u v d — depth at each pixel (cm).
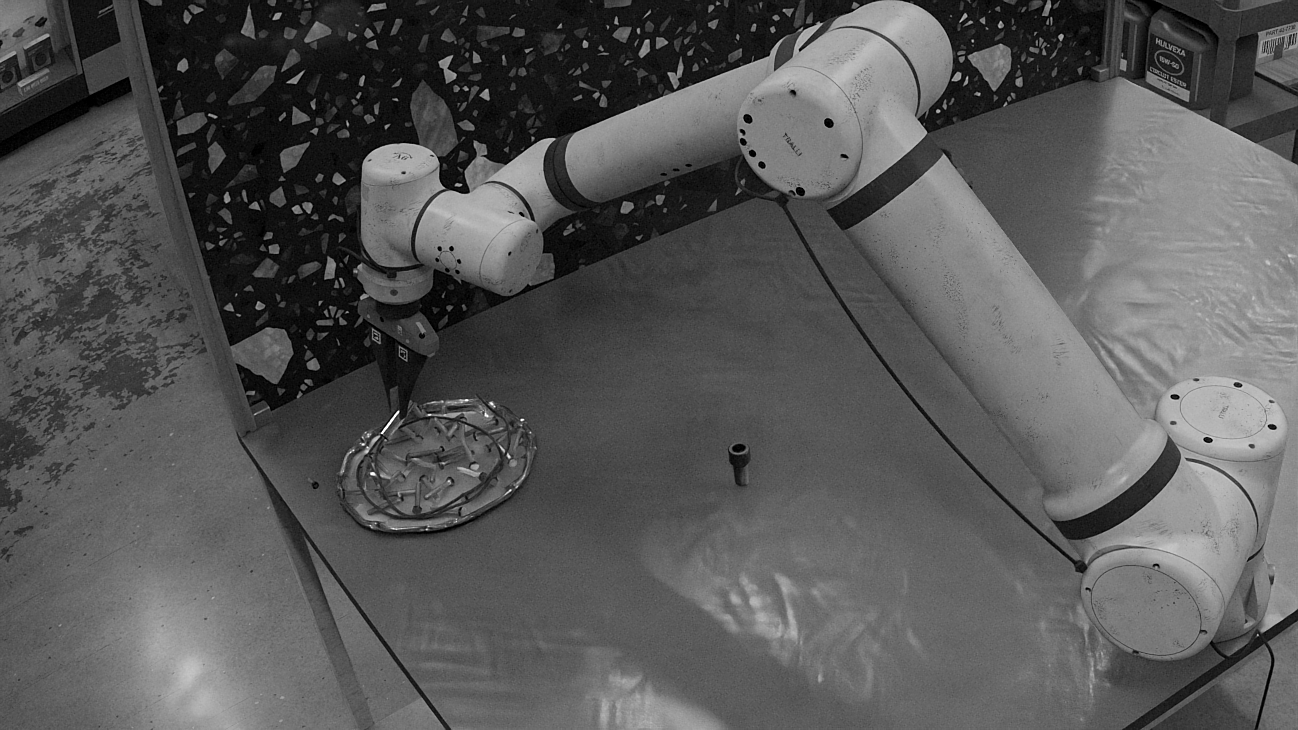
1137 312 231.8
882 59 138.6
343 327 217.6
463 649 183.4
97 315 407.2
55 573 329.3
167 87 172.5
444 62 200.1
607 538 196.6
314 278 208.7
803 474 204.9
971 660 181.8
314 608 241.8
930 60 144.4
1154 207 254.5
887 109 137.6
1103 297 234.5
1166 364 222.4
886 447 208.8
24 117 494.9
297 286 207.5
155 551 333.3
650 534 197.0
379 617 187.3
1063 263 241.3
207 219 190.1
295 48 182.4
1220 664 182.2
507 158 218.3
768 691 178.6
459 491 203.3
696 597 189.1
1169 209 254.1
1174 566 154.0
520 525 198.6
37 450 362.9
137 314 405.5
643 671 180.8
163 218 445.9
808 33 149.7
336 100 192.3
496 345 227.0
